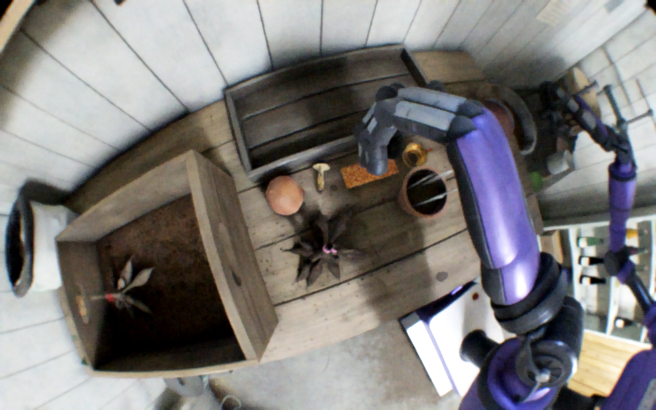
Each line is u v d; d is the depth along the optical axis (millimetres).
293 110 503
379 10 379
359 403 1263
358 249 475
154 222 435
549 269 148
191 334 410
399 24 435
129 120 399
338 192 503
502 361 220
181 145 493
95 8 108
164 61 313
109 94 290
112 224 382
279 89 506
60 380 255
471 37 506
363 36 462
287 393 1246
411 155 520
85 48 157
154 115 440
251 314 336
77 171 406
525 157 930
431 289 497
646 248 380
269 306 447
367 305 487
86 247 374
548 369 129
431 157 522
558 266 153
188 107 486
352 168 494
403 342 1314
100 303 369
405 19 418
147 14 193
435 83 262
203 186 312
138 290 414
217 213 340
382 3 358
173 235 433
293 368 1266
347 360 1288
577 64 619
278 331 472
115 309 404
